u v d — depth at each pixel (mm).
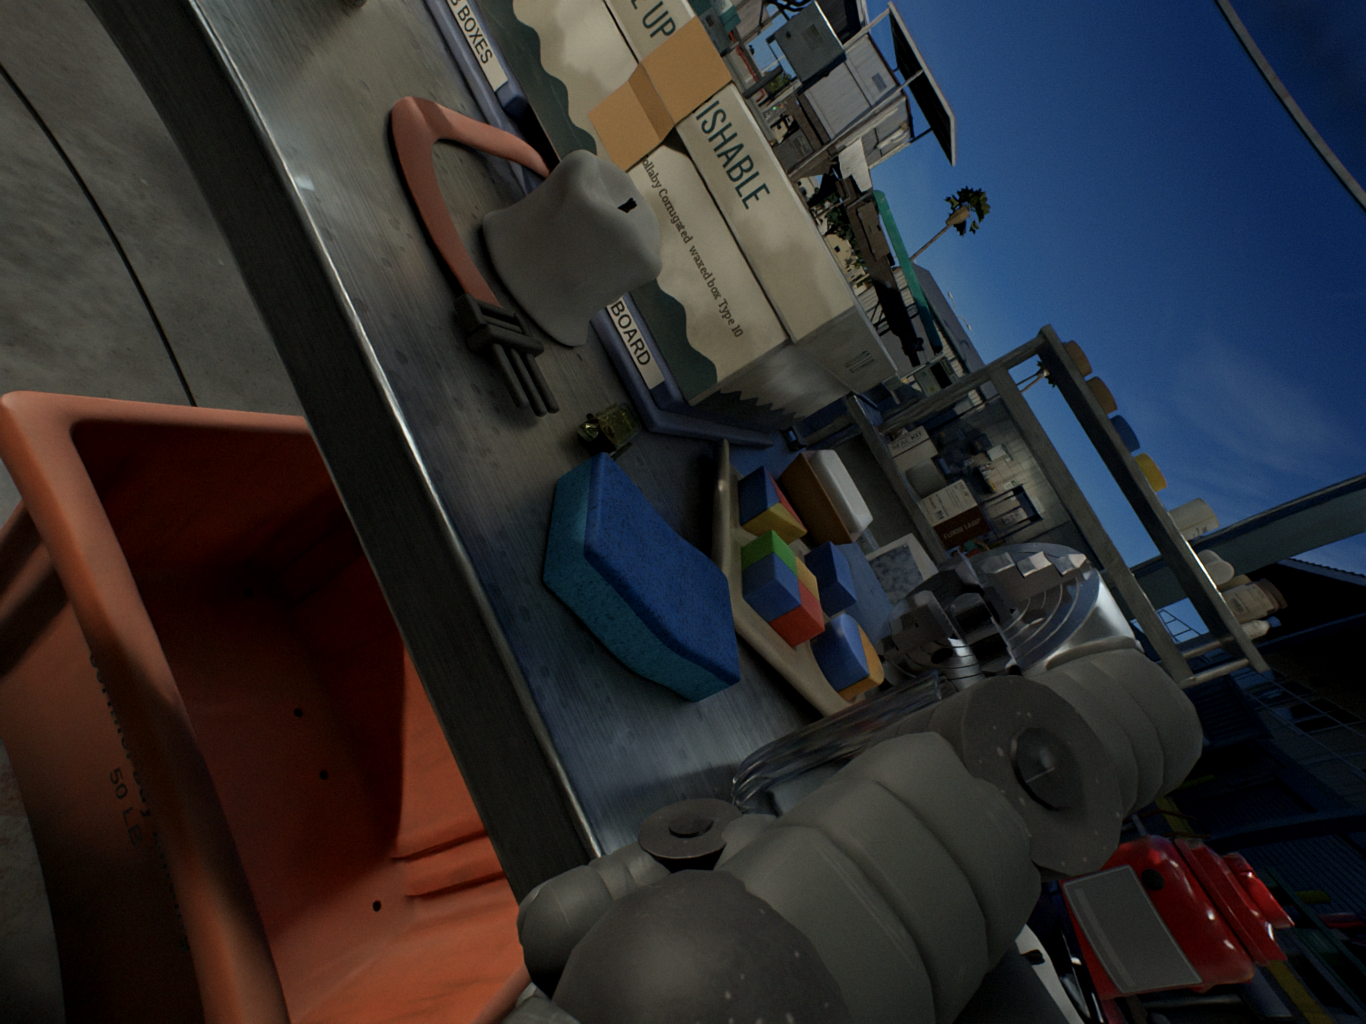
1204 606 1986
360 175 302
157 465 664
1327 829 7891
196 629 812
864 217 12654
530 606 253
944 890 53
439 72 446
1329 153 2794
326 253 256
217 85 265
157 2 270
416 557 241
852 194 12791
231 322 1406
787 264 423
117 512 687
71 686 605
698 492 471
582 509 280
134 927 585
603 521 272
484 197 407
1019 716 65
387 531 245
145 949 579
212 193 268
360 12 388
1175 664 1918
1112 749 68
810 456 698
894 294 12439
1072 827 61
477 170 419
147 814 569
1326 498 2652
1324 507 2624
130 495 677
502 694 231
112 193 1339
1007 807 59
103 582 535
